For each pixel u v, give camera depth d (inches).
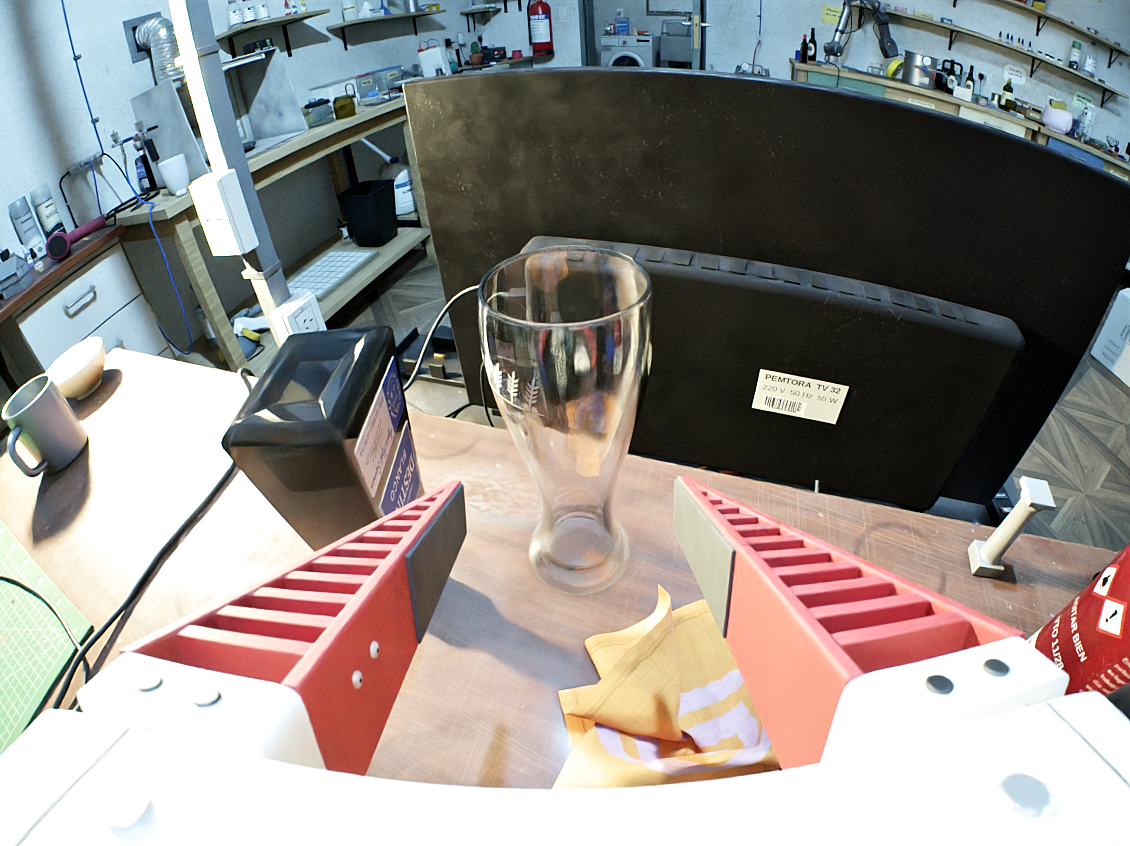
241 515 15.34
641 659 10.41
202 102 21.02
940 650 2.72
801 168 15.09
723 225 17.60
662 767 8.24
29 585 12.83
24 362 39.81
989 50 79.05
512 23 119.95
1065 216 11.65
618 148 16.90
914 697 2.07
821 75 87.73
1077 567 11.12
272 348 64.58
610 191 18.18
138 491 16.33
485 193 19.86
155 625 12.28
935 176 13.25
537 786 9.51
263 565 13.91
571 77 15.53
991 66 81.51
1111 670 5.25
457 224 21.32
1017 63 77.17
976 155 12.09
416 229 90.22
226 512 15.45
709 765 8.09
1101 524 41.33
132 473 17.07
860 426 19.15
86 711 2.02
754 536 4.83
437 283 88.41
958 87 77.95
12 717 9.13
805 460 21.41
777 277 16.83
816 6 92.00
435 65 86.76
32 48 30.77
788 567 3.87
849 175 14.56
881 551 12.88
